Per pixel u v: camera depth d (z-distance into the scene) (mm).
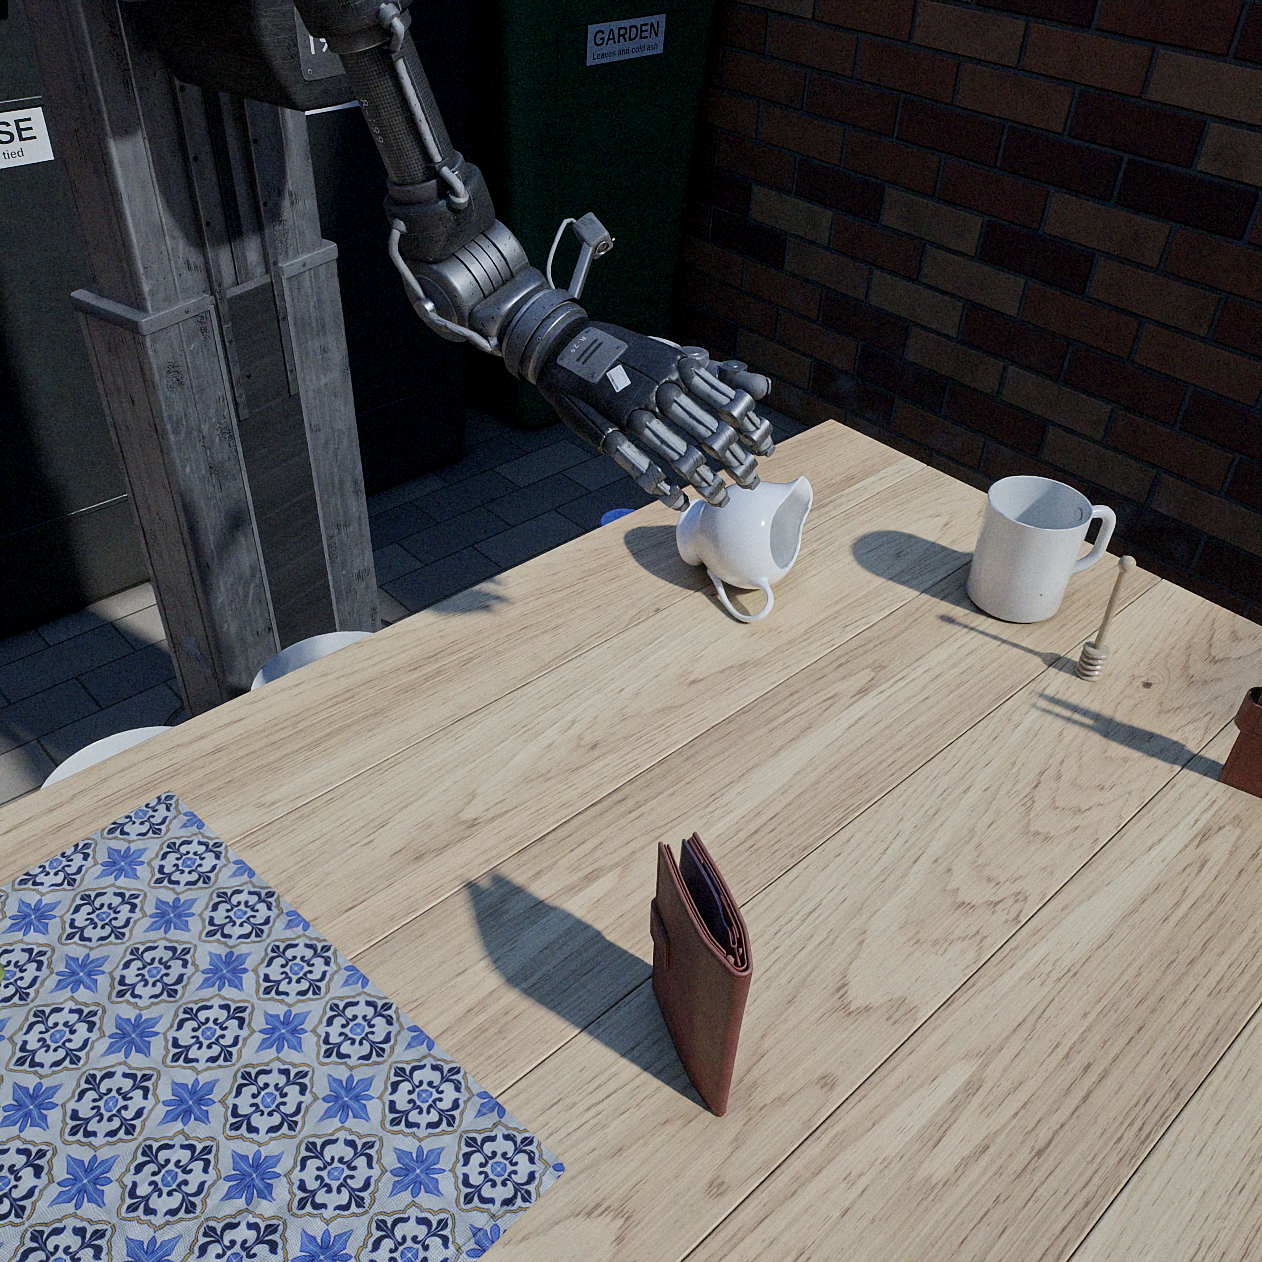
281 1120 599
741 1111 614
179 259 1110
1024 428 2295
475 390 2713
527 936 695
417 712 845
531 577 981
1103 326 2090
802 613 957
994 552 930
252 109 1107
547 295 757
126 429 1205
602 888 726
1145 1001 677
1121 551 2247
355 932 693
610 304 2592
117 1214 559
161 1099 605
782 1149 598
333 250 1263
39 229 1687
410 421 2369
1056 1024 662
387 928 696
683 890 569
